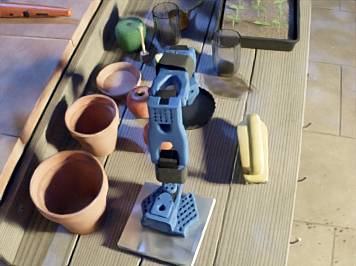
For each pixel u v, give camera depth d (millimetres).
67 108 1009
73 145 1002
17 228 854
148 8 1259
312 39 2360
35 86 924
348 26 2406
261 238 843
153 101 714
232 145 970
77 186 900
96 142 915
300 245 1709
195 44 1158
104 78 1100
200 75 1094
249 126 893
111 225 883
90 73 1105
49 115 940
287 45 1091
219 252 833
